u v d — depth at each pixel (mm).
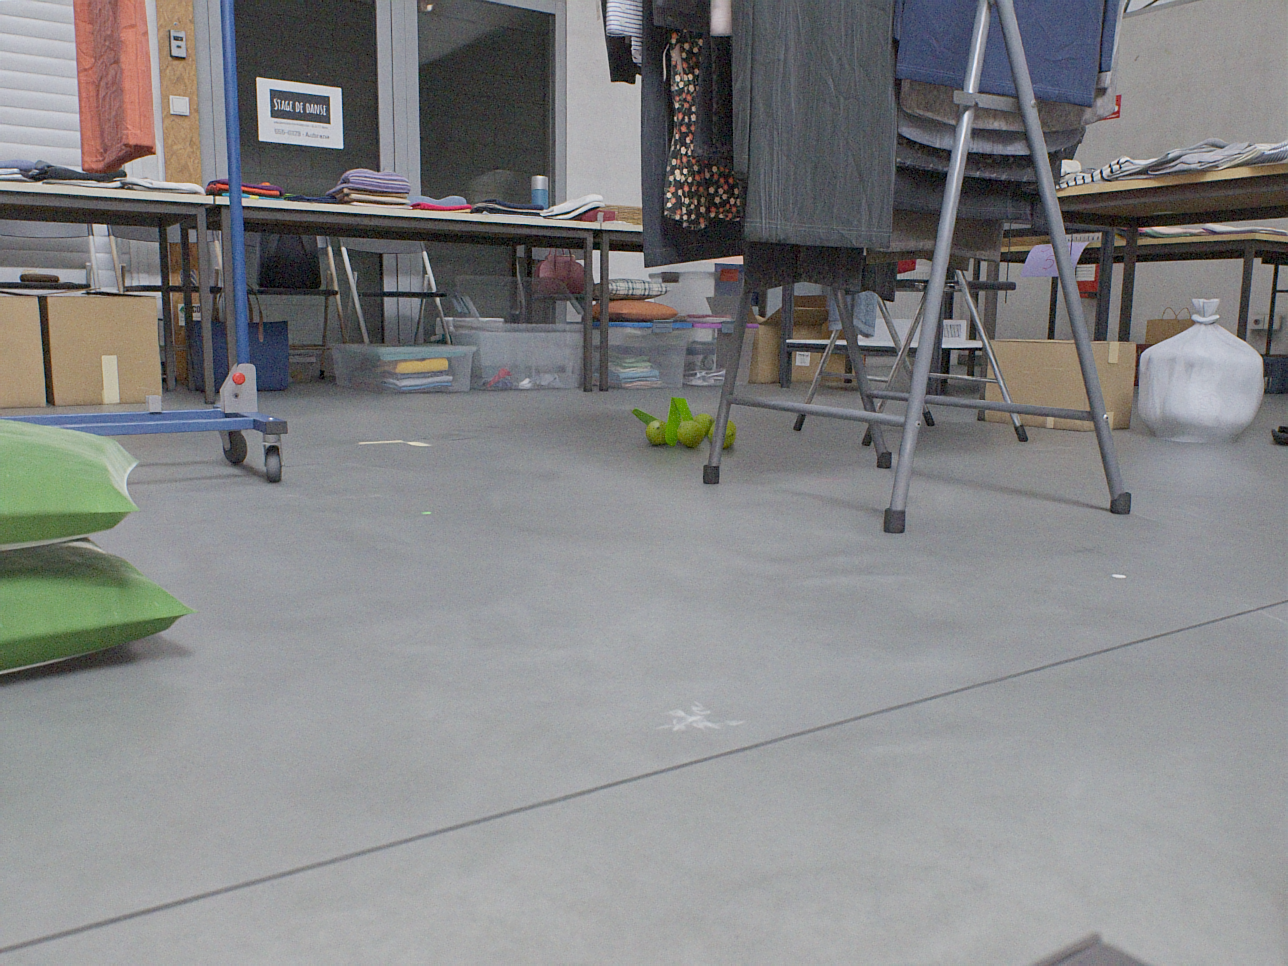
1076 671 1037
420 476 2237
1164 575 1437
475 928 590
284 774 784
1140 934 592
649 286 5118
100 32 2060
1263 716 924
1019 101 1787
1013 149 2110
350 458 2502
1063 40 2031
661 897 624
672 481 2210
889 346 4646
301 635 1122
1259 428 3496
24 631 947
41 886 627
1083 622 1207
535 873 649
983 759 826
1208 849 689
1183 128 6750
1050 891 635
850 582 1378
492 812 728
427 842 685
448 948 571
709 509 1892
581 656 1064
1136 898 629
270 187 3986
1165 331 6719
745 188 1843
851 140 1905
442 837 692
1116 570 1463
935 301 1732
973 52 1774
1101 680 1012
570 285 5886
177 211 3773
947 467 2473
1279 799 762
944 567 1468
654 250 1985
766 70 1693
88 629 978
